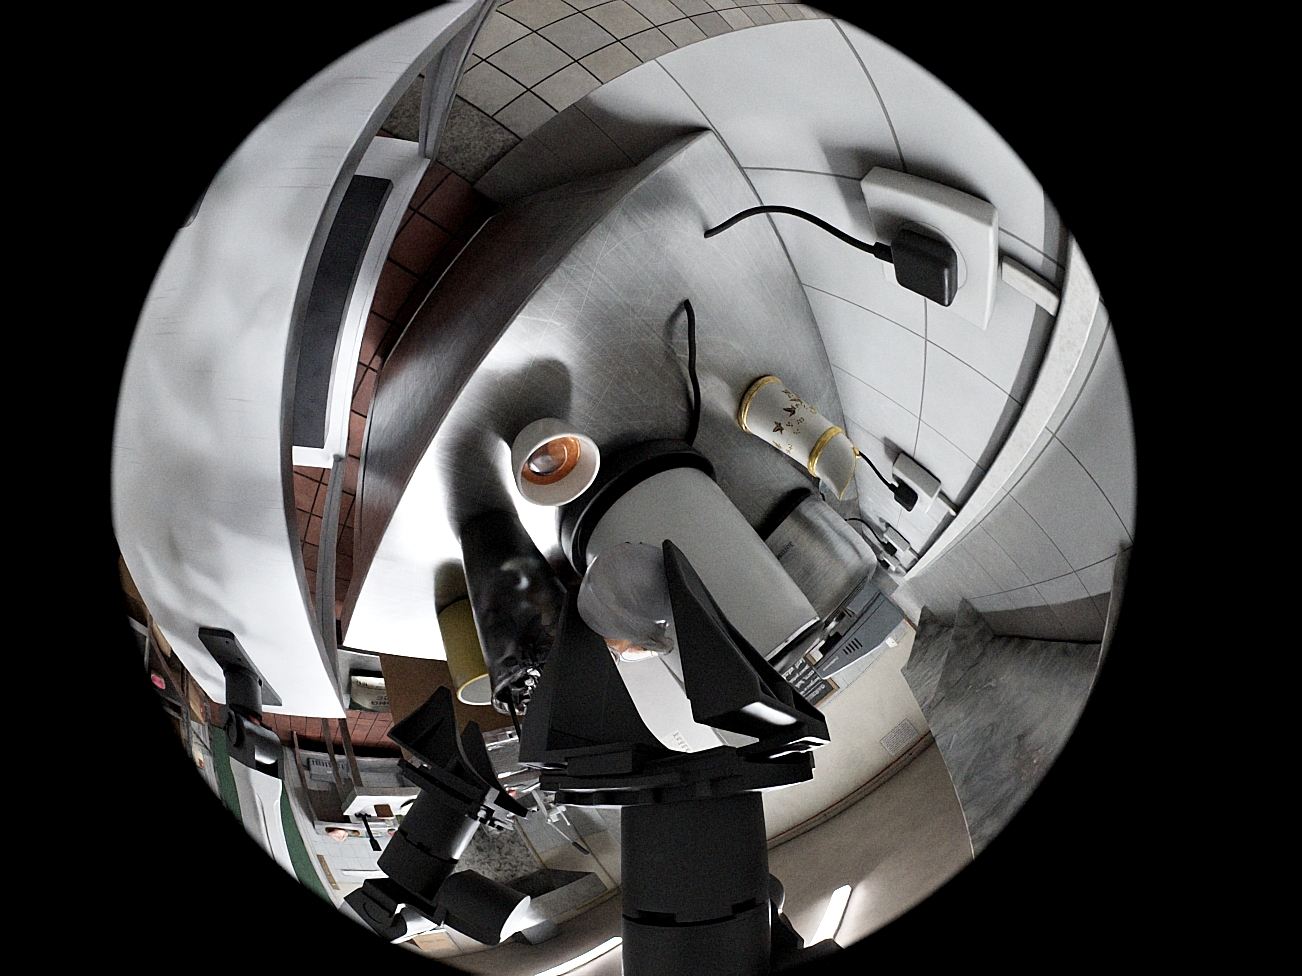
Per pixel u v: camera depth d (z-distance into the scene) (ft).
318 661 0.966
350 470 3.296
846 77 0.189
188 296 0.207
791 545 1.886
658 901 0.183
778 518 2.051
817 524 1.851
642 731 0.505
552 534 1.163
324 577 1.803
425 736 0.691
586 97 0.636
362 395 2.957
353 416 3.012
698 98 0.474
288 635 0.826
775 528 1.977
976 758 0.672
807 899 2.369
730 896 0.172
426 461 0.793
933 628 3.530
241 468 0.517
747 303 0.987
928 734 5.185
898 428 1.299
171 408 0.287
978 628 1.748
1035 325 0.291
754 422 1.229
